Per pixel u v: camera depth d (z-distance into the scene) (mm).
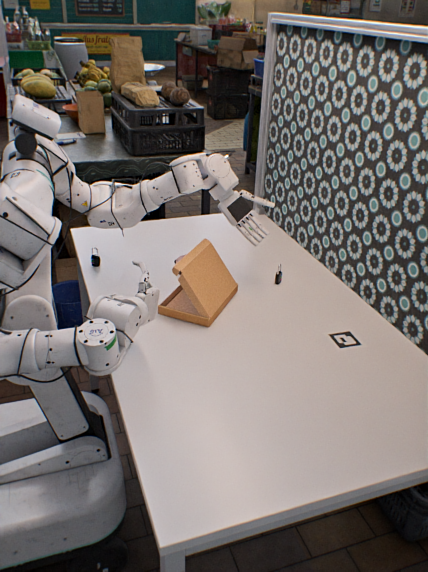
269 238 1973
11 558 1389
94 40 12290
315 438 1085
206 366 1282
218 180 1501
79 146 2721
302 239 1906
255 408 1157
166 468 1003
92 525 1434
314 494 963
